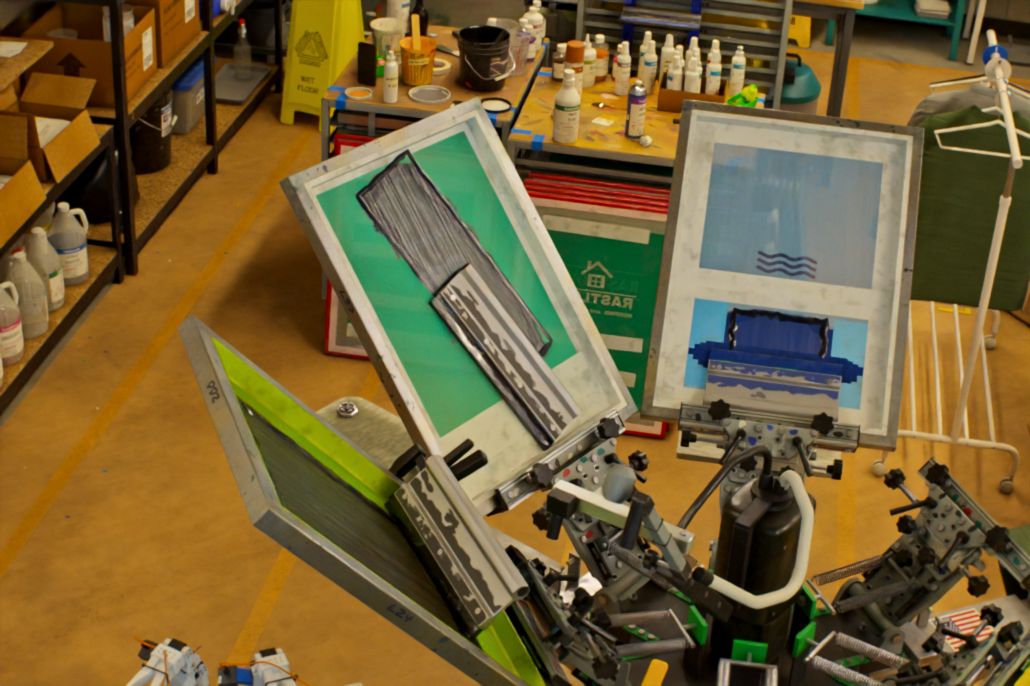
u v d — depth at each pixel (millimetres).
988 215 5710
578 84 5877
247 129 7808
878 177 3964
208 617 4843
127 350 6080
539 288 3731
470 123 3721
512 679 2801
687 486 5535
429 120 3614
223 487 5395
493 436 3523
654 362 3835
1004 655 3094
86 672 4606
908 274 3851
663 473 5592
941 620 3548
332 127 7871
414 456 3236
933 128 5594
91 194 6536
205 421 5714
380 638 4809
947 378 6205
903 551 3447
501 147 3728
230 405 2668
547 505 2821
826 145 3997
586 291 5667
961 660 3074
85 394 5816
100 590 4916
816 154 3992
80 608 4839
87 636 4736
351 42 7830
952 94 5734
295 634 4803
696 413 3765
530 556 3796
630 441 5746
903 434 5544
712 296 3907
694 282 3920
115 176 6285
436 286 3543
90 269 6301
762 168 3992
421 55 5952
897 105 8484
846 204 3950
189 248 6775
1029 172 5602
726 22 6773
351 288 3351
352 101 5877
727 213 3965
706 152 4014
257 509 2452
